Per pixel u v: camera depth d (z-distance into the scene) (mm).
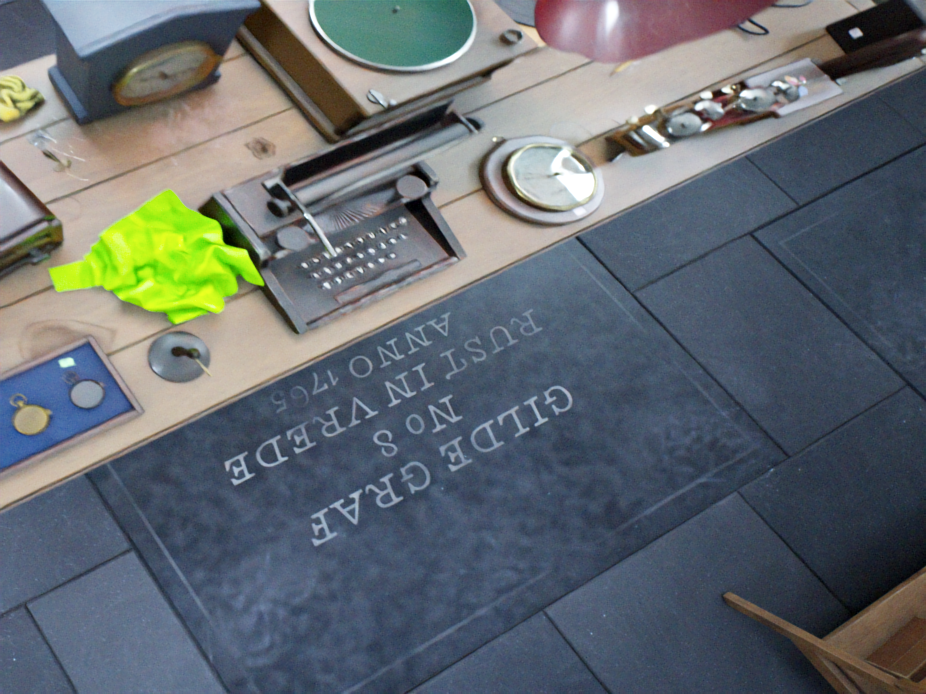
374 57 808
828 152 1843
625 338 1614
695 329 1634
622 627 1387
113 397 770
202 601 1359
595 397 1558
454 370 1562
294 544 1408
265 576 1383
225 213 765
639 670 1361
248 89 943
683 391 1575
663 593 1415
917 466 1544
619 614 1396
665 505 1480
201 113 925
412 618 1371
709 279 1684
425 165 796
